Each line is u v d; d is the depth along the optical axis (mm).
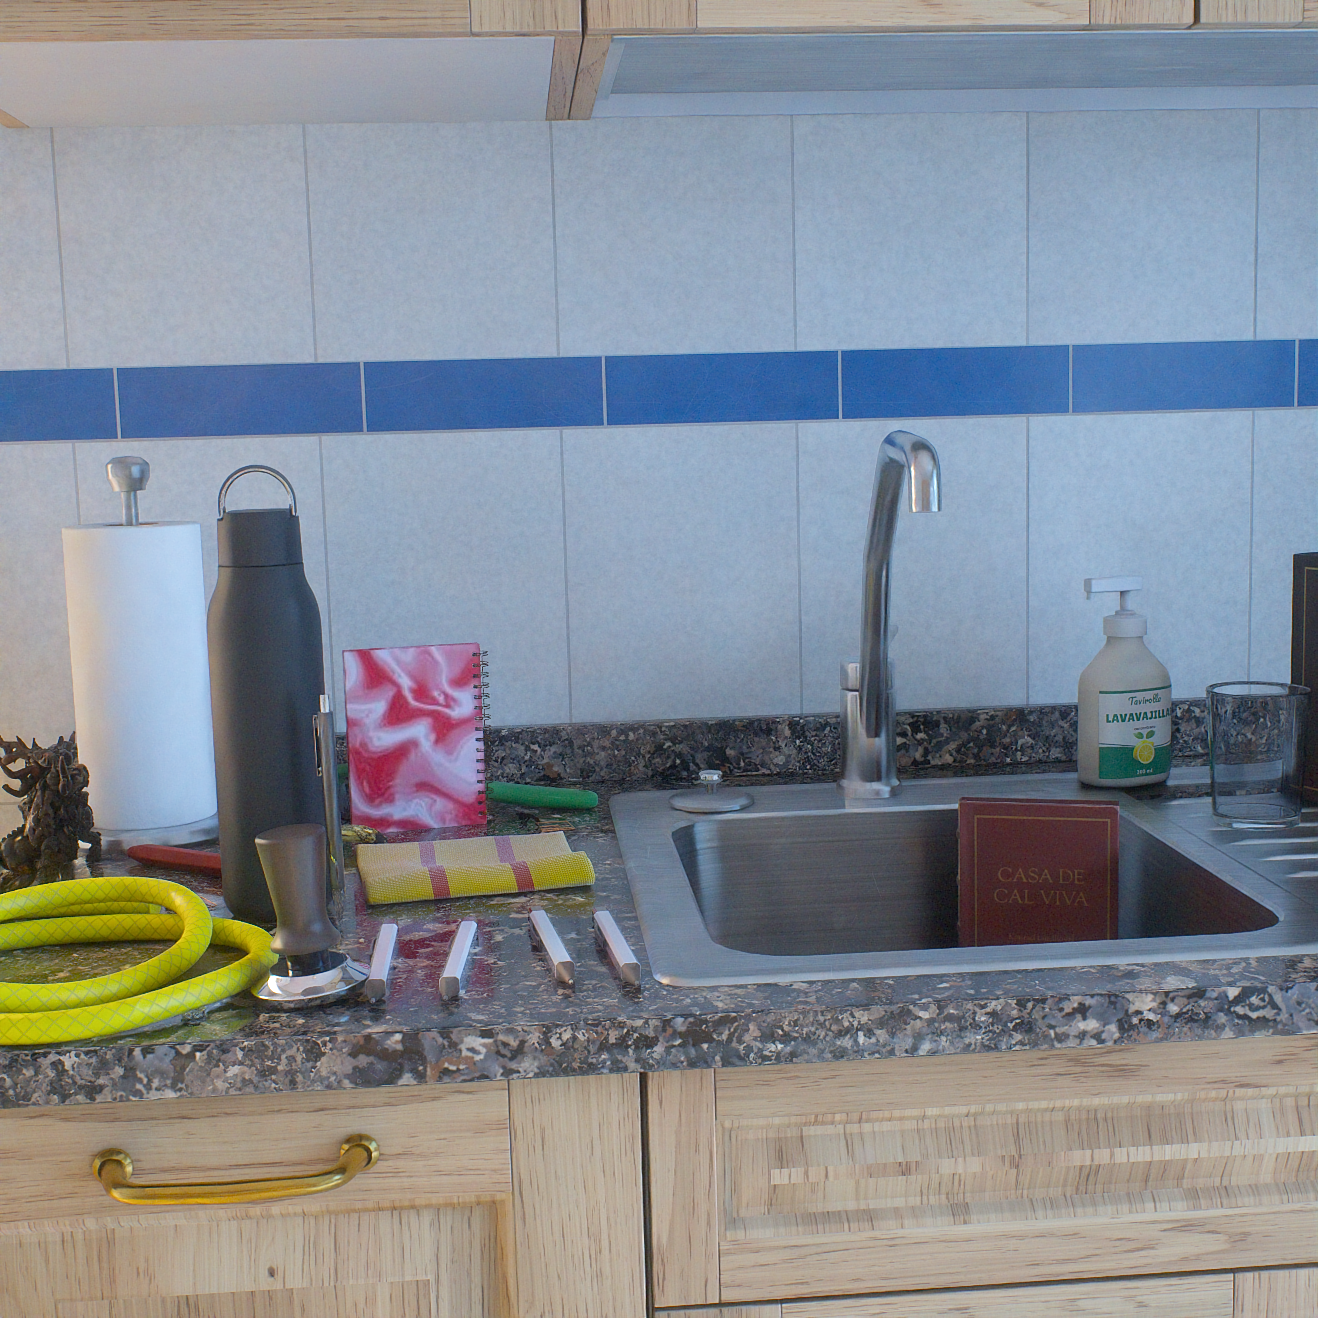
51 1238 934
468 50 1166
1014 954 987
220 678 1079
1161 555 1538
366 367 1459
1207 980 940
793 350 1487
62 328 1435
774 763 1513
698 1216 955
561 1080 938
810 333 1487
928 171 1478
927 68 1351
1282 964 964
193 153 1426
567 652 1505
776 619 1517
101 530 1283
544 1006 927
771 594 1514
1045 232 1493
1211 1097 974
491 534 1487
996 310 1498
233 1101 925
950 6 1137
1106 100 1463
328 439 1465
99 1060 885
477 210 1451
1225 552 1543
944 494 1515
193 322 1443
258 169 1432
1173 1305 986
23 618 1463
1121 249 1500
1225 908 1138
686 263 1471
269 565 1074
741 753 1509
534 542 1490
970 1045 924
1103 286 1503
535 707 1509
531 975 980
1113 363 1511
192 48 1137
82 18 1094
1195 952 978
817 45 1257
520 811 1397
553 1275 952
